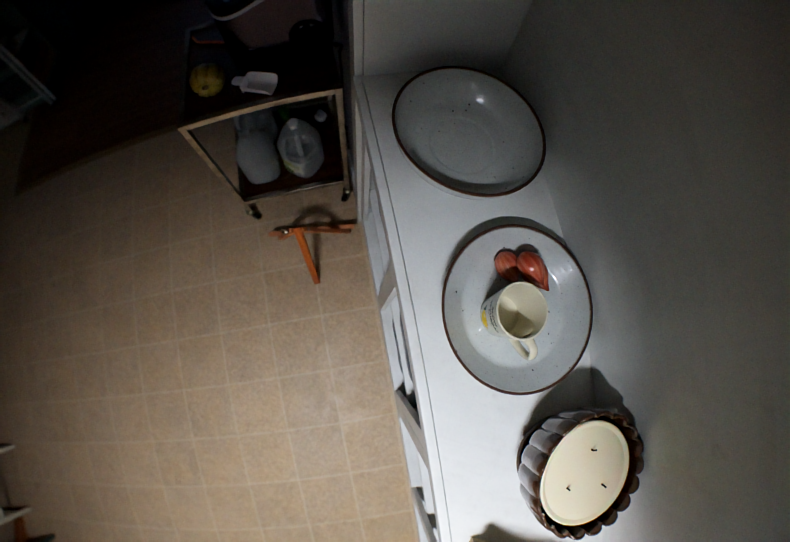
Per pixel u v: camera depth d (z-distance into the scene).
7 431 1.257
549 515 0.366
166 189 1.456
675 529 0.285
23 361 1.321
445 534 0.457
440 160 0.535
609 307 0.436
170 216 1.436
